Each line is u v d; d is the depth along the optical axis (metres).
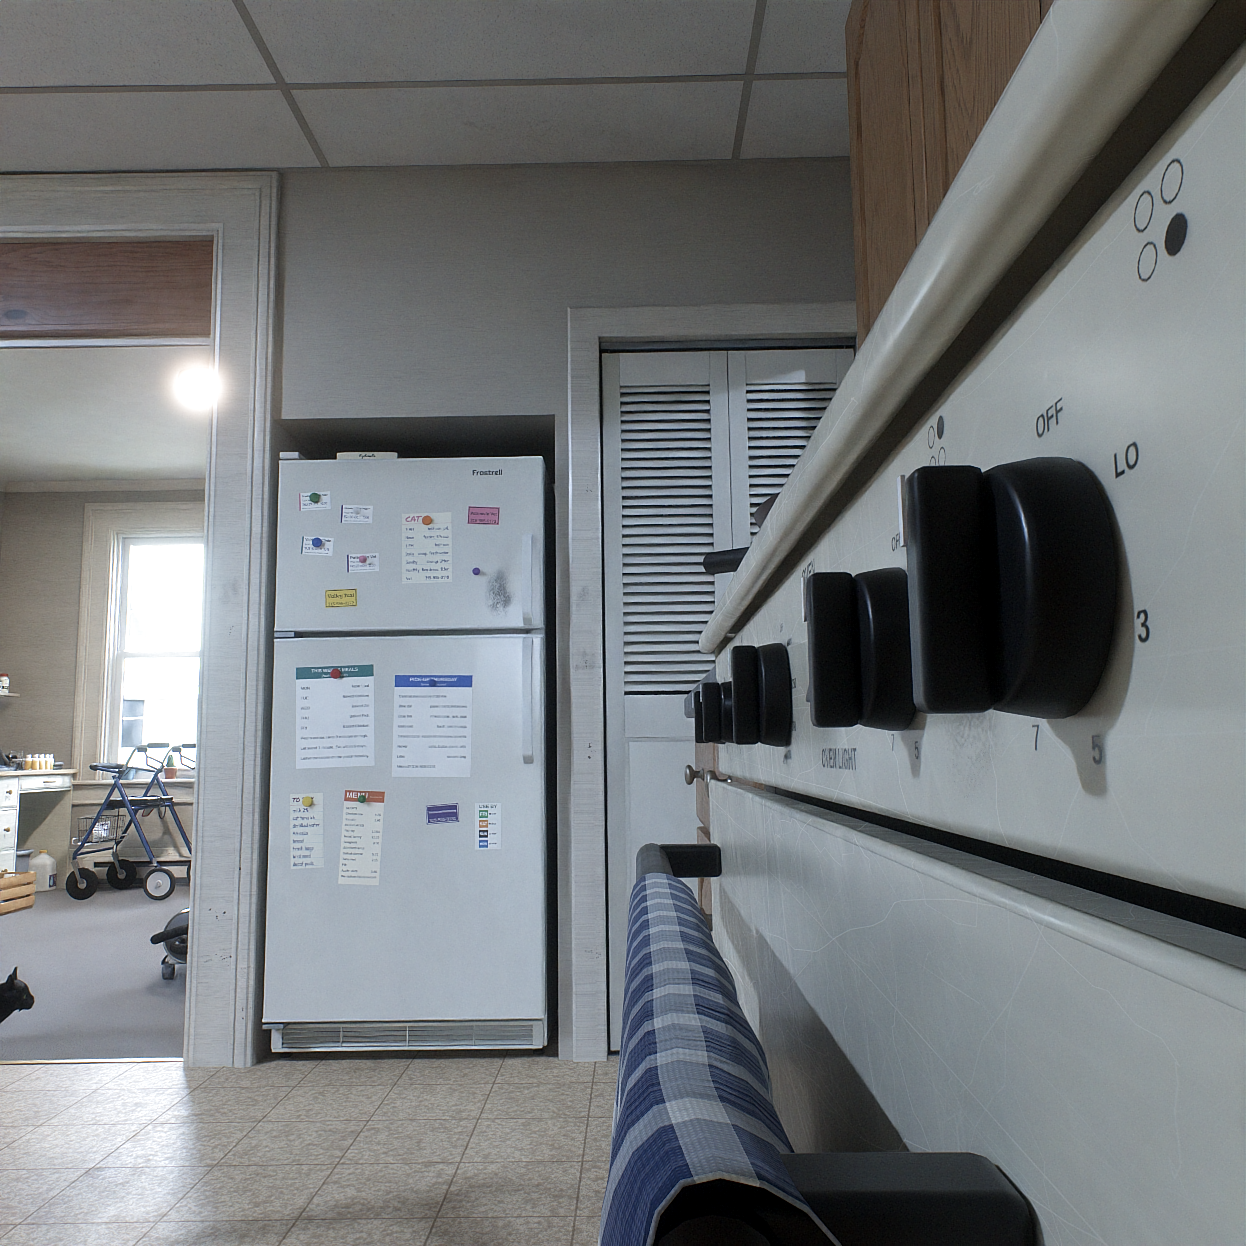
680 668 2.946
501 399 3.017
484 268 3.067
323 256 3.078
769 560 0.427
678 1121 0.171
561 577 2.949
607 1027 2.873
